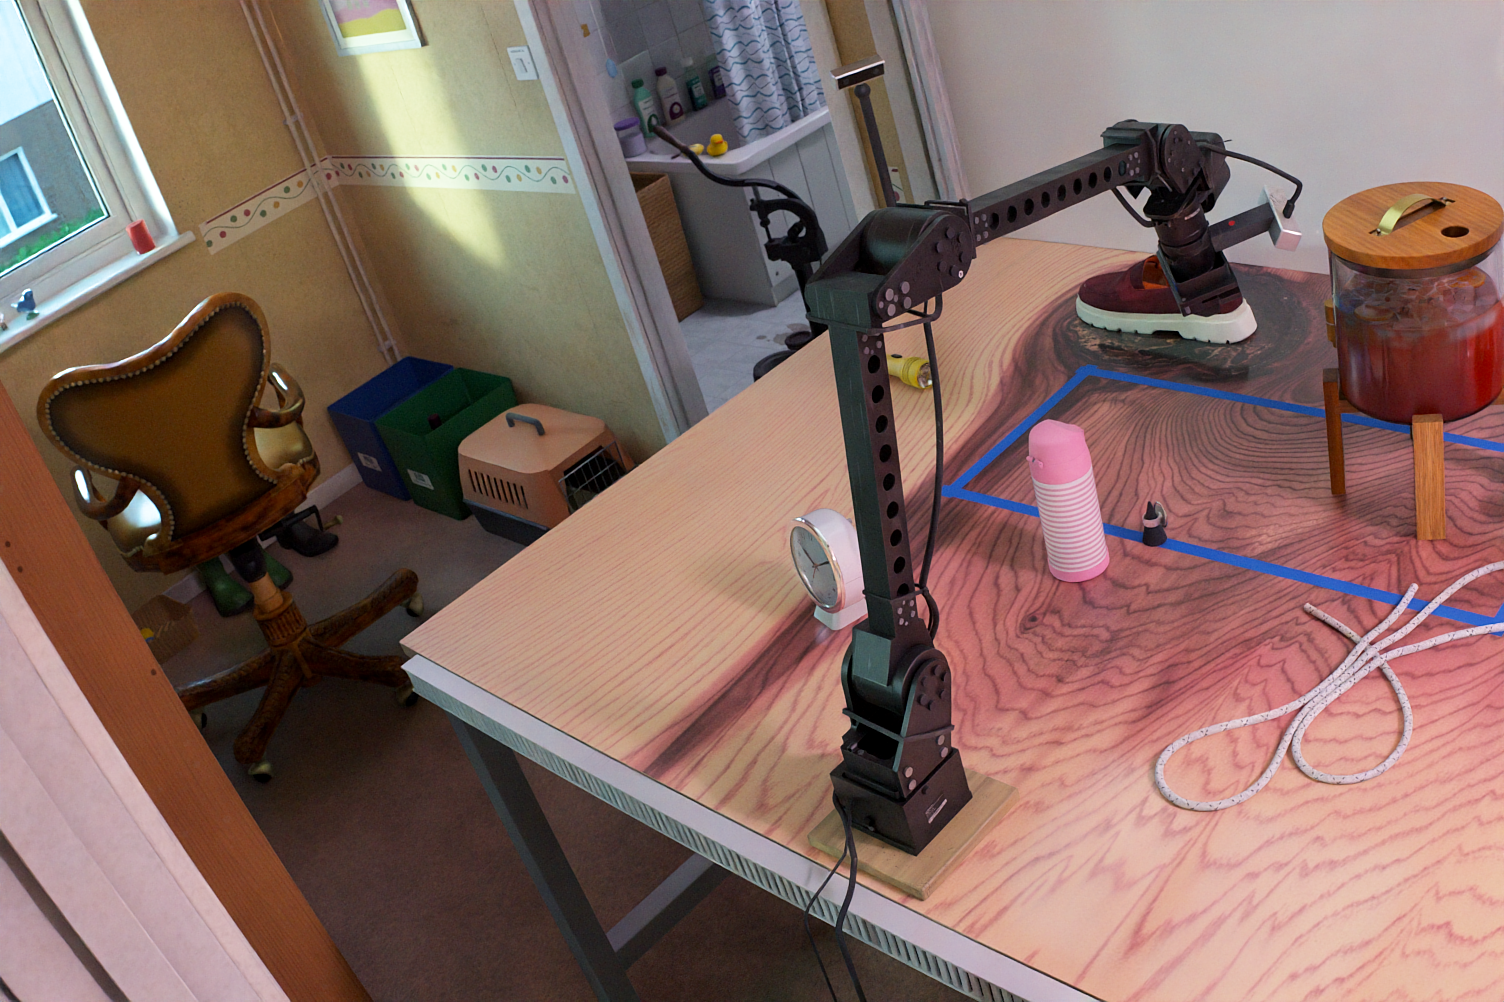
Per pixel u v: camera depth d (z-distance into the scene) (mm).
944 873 1328
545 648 1849
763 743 1575
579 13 4891
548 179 3578
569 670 1792
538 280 3876
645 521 2055
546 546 2071
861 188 2831
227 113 4061
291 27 4053
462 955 2684
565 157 3476
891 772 1312
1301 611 1509
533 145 3541
